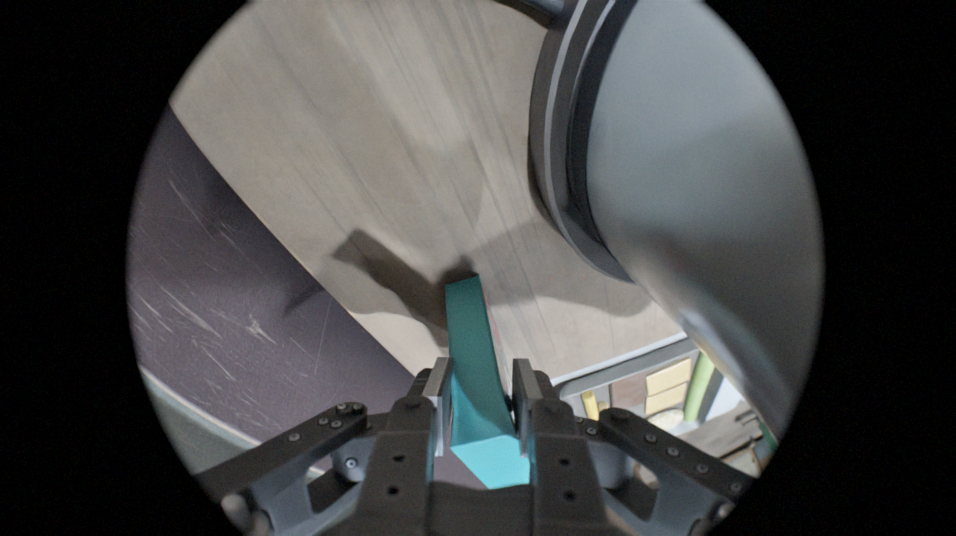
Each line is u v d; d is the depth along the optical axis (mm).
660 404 457
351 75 107
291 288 167
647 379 393
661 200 72
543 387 111
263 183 127
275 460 62
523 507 54
